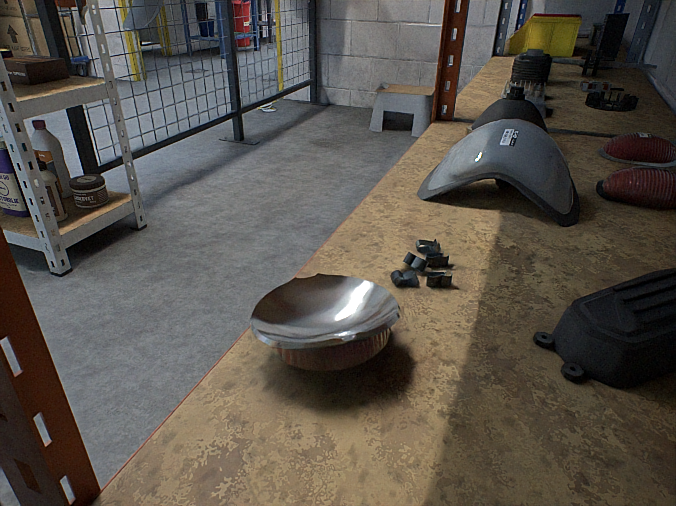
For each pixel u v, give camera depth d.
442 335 0.429
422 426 0.342
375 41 3.064
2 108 1.189
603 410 0.358
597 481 0.309
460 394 0.369
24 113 1.239
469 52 2.887
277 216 1.813
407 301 0.472
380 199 0.685
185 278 1.439
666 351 0.381
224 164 2.292
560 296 0.484
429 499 0.296
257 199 1.946
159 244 1.615
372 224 0.617
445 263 0.528
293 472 0.310
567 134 0.974
